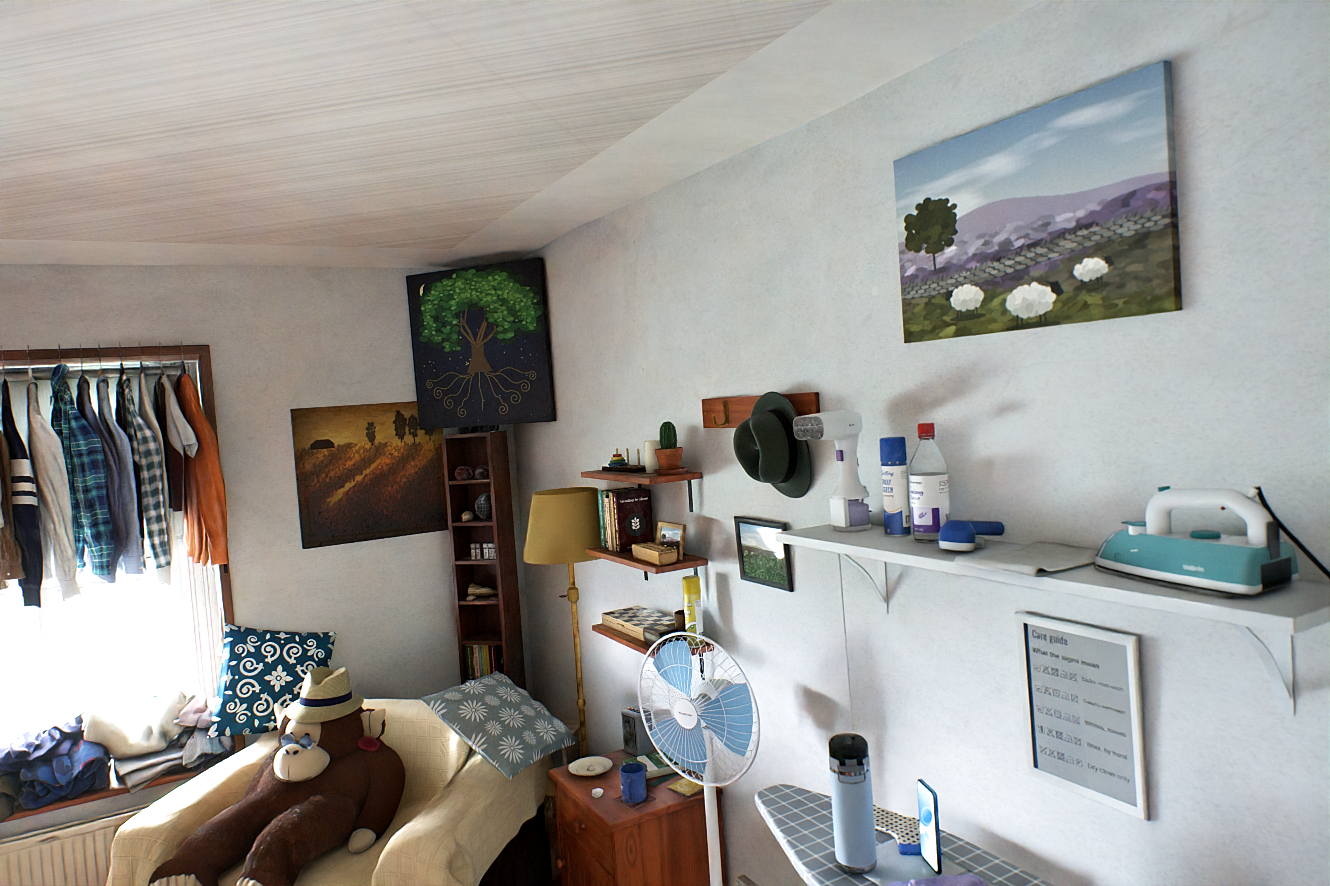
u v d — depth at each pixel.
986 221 1.729
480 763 3.040
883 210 1.996
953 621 1.913
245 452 3.669
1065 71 1.579
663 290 2.886
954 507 1.884
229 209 2.803
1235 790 1.421
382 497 3.906
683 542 2.739
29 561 3.126
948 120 1.815
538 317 3.706
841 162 2.103
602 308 3.290
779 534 2.070
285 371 3.743
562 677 3.943
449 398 3.893
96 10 1.436
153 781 3.475
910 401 1.971
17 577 3.114
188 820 2.854
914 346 1.947
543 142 2.323
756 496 2.520
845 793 1.707
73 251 3.239
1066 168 1.570
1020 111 1.666
